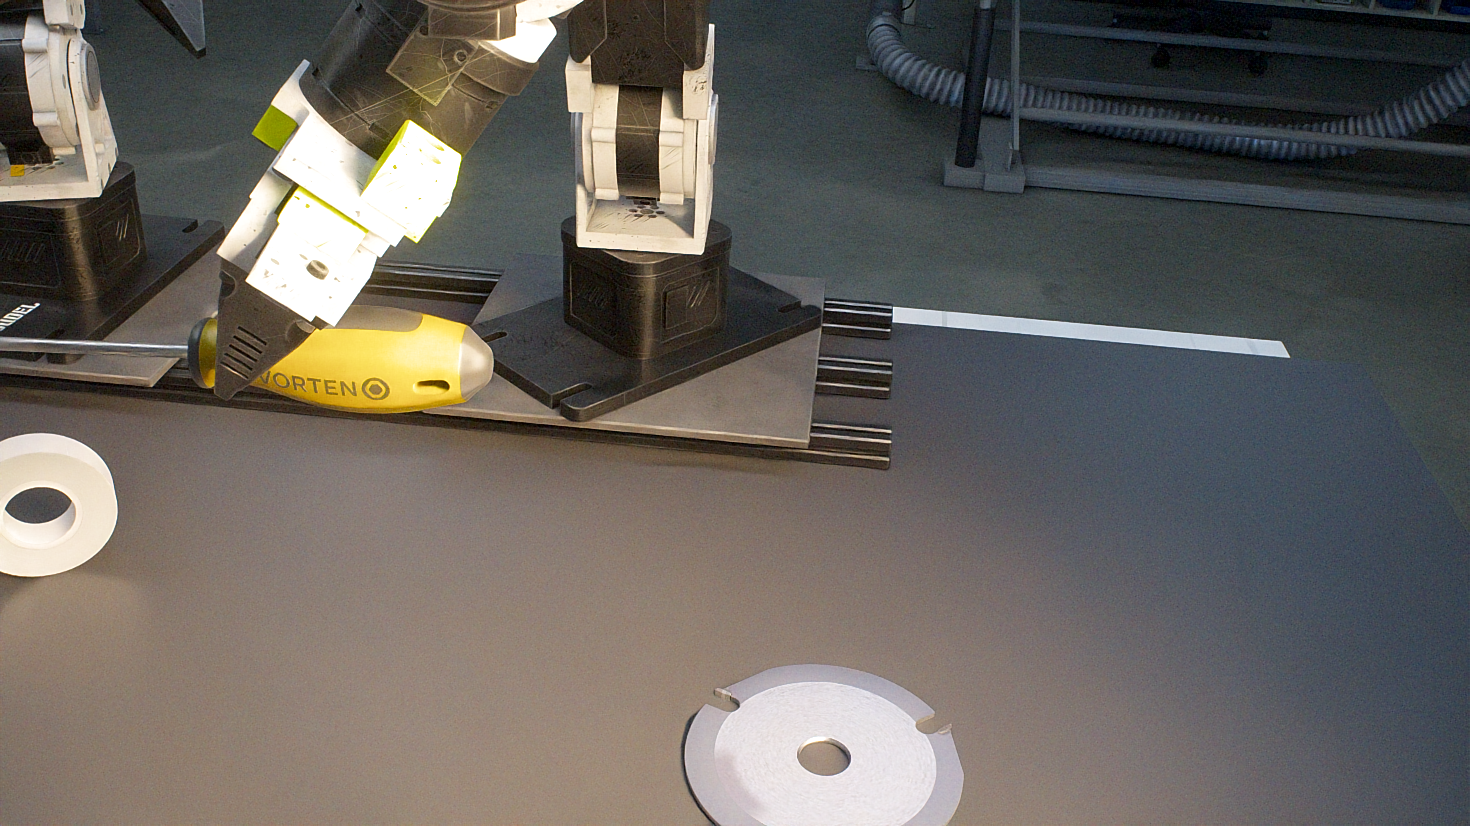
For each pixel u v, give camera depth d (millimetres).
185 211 3042
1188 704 639
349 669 631
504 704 616
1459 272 3111
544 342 847
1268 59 4701
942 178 3468
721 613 681
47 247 847
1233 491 804
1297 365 953
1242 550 751
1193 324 2789
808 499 775
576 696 623
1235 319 2821
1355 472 830
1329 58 4765
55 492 742
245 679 621
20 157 822
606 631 665
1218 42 4034
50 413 814
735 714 614
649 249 813
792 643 664
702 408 806
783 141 3656
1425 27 5238
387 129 420
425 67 405
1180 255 3107
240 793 561
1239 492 804
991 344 957
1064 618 691
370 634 653
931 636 674
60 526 680
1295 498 801
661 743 600
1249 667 664
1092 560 736
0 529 656
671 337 841
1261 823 575
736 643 662
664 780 580
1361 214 3395
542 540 727
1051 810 576
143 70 3946
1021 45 4672
